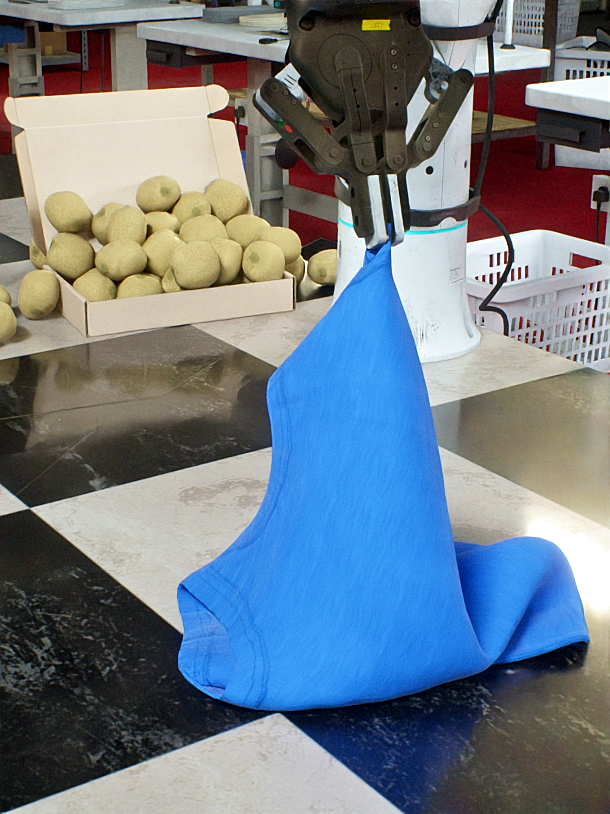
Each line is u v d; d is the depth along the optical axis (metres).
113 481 1.080
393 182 0.786
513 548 0.875
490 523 1.014
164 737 0.762
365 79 0.786
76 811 0.700
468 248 3.613
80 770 0.733
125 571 0.942
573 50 5.913
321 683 0.777
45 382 1.286
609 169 6.062
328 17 0.779
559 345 3.455
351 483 0.788
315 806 0.706
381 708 0.790
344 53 0.775
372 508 0.783
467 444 1.154
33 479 1.082
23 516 1.020
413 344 0.808
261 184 4.429
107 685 0.810
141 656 0.840
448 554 0.796
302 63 0.777
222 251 1.461
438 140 0.794
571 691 0.807
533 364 1.341
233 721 0.777
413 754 0.748
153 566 0.949
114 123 1.584
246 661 0.798
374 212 0.782
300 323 1.457
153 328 1.436
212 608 0.863
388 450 0.785
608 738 0.762
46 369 1.319
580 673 0.825
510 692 0.805
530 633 0.853
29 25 5.479
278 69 3.913
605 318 3.529
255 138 4.315
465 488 1.072
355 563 0.784
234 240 1.560
